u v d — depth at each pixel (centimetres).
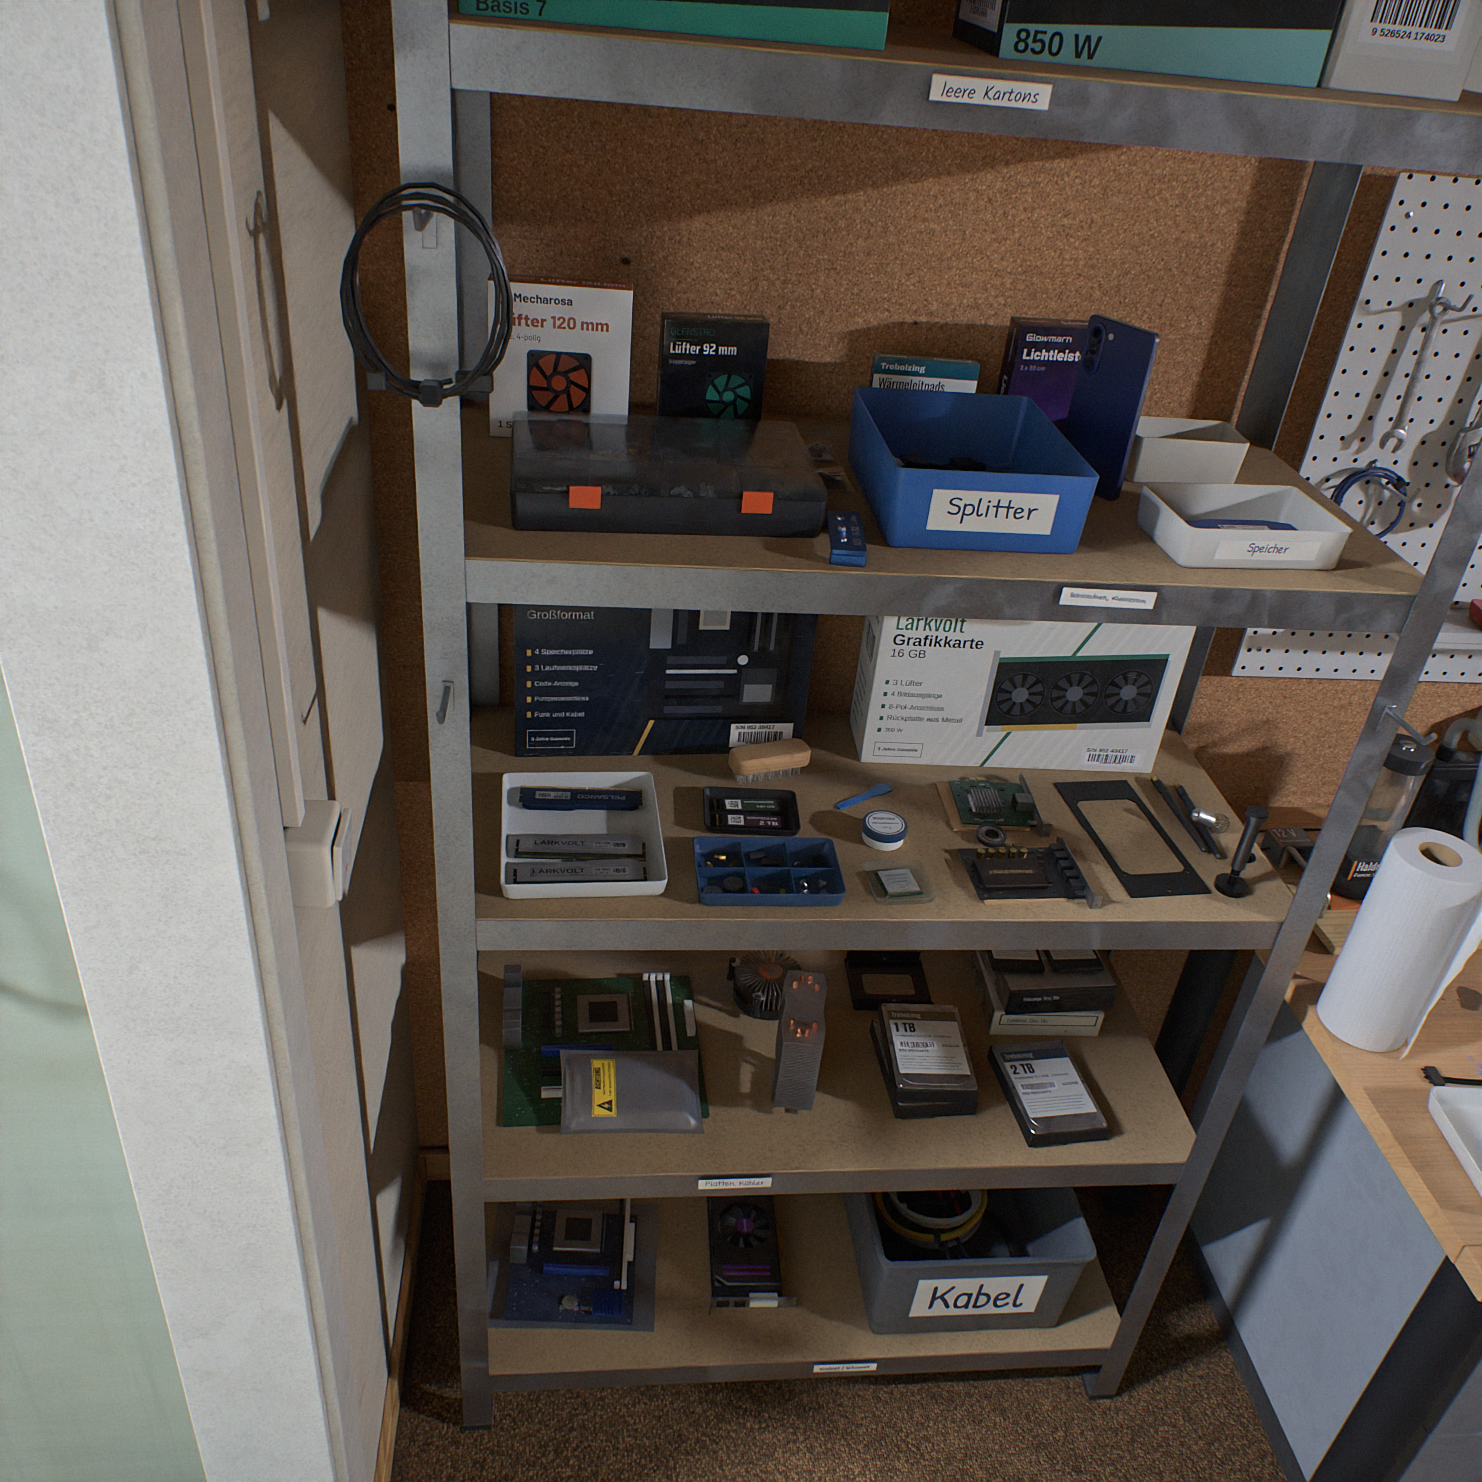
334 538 120.6
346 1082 133.2
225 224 77.1
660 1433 172.6
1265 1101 181.5
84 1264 118.5
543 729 146.5
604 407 126.6
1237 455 131.0
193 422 72.2
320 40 109.7
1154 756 155.8
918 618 143.5
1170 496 122.3
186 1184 104.5
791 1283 179.8
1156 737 154.3
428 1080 193.7
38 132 63.1
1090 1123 156.0
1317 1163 168.6
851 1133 154.6
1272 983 139.7
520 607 137.8
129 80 63.0
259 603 90.5
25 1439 132.3
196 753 82.9
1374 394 146.4
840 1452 172.6
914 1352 172.7
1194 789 155.0
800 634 145.1
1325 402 146.3
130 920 89.6
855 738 156.8
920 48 98.4
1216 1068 195.3
